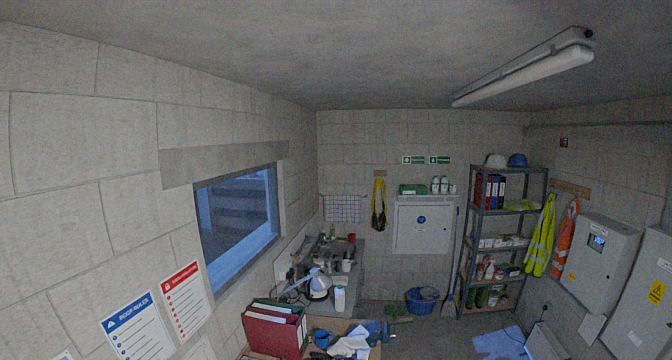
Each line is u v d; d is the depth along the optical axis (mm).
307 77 1104
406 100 1847
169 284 666
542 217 1747
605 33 306
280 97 1648
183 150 790
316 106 2229
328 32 594
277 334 1007
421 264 2580
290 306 1142
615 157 951
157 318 580
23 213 258
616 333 545
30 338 185
